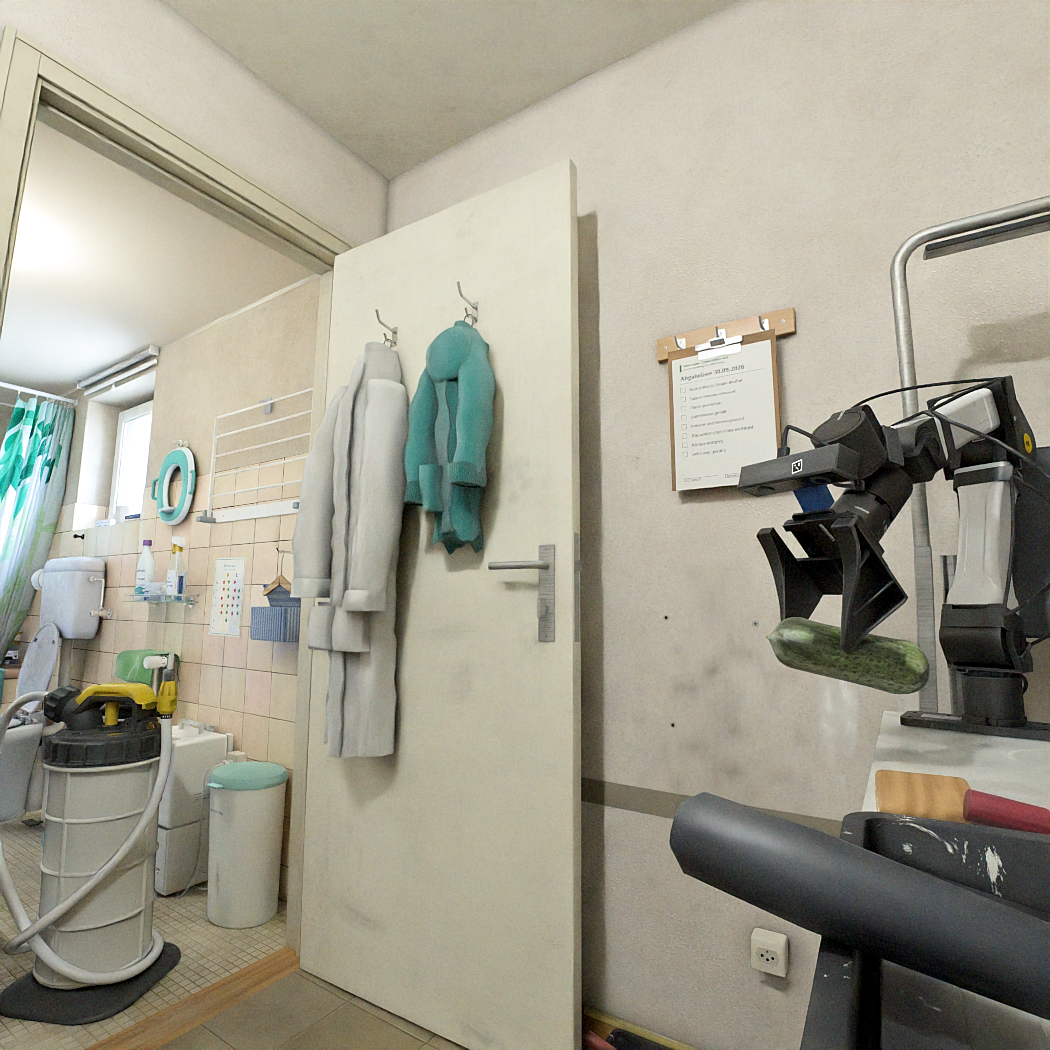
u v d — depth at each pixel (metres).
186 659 2.359
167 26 1.394
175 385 2.688
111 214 1.830
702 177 1.390
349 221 1.856
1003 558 0.733
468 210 1.523
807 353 1.218
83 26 1.236
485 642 1.338
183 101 1.420
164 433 2.691
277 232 1.670
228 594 2.243
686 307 1.375
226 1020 1.320
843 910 0.154
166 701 1.509
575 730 1.215
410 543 1.488
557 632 1.249
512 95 1.675
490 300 1.449
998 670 0.708
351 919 1.444
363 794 1.470
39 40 1.165
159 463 2.683
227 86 1.523
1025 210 0.827
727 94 1.379
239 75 1.554
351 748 1.349
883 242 1.162
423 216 1.902
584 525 1.454
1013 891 0.235
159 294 2.320
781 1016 1.099
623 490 1.408
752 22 1.364
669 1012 1.210
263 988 1.440
